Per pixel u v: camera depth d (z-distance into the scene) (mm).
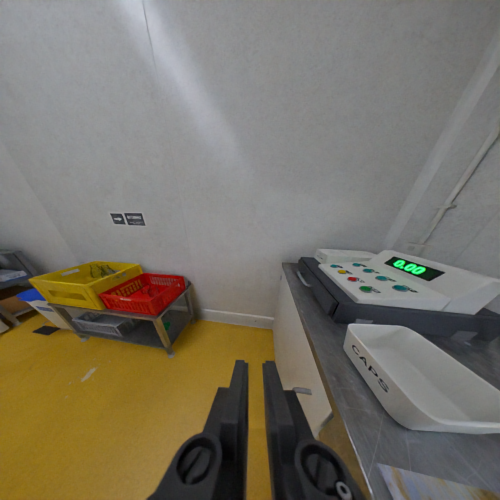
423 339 243
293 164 629
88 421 621
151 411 656
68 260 1187
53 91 644
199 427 609
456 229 472
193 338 1046
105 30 528
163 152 690
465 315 292
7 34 578
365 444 166
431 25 417
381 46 448
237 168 671
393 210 650
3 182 923
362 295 331
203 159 676
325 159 603
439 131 513
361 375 238
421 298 296
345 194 650
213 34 491
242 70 520
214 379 788
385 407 193
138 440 572
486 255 404
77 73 601
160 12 487
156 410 660
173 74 555
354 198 652
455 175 487
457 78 454
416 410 156
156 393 722
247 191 711
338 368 249
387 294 322
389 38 439
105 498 454
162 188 773
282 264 793
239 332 1106
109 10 504
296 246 807
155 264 1049
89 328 948
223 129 610
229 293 1067
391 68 465
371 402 204
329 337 312
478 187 431
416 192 601
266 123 579
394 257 435
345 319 342
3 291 1209
